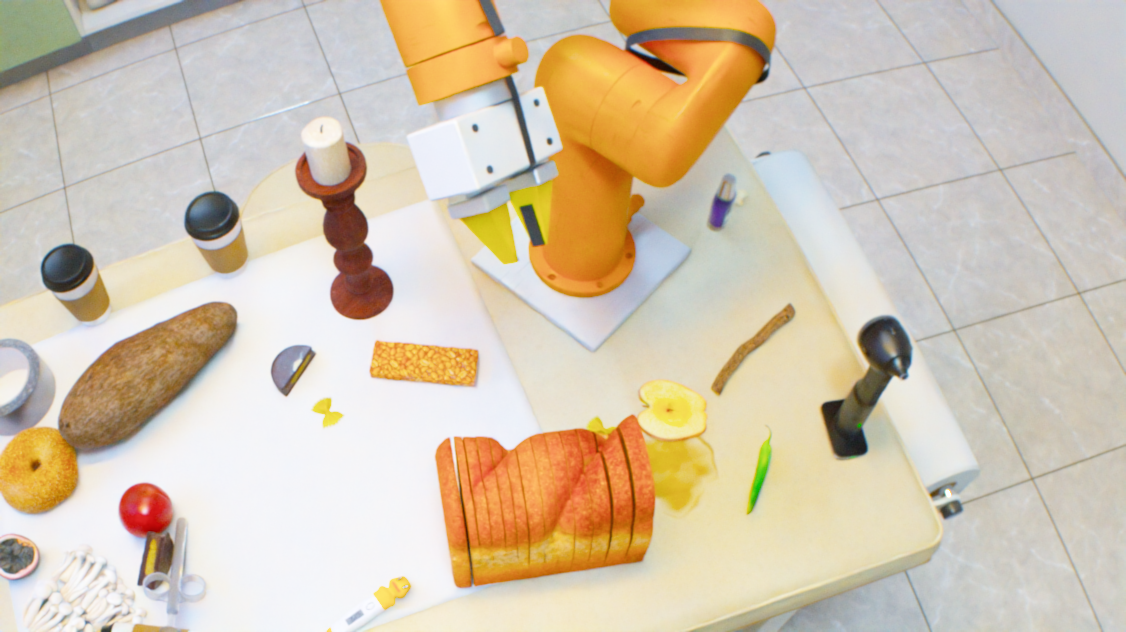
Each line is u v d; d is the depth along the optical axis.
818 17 2.051
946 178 1.869
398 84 2.146
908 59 1.980
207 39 2.289
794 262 1.103
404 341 1.143
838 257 1.173
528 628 1.020
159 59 2.292
